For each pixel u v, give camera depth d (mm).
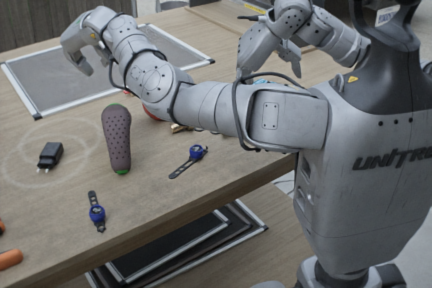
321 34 713
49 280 715
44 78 1148
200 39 1360
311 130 513
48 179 805
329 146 514
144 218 727
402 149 521
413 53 498
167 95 608
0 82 1133
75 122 967
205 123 570
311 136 514
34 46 1333
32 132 934
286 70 1185
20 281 615
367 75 521
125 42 659
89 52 1284
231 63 1217
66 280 739
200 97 568
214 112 556
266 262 1440
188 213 853
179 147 892
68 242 678
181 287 1355
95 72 1173
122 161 796
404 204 586
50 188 784
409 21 539
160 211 741
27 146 891
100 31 687
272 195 1713
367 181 535
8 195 765
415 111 507
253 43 736
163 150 884
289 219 1605
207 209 882
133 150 883
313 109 511
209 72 1171
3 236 683
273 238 1528
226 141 911
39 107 1007
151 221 727
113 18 693
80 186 790
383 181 543
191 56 1255
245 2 1333
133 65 635
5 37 3040
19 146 891
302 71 1181
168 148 889
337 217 568
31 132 934
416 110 506
